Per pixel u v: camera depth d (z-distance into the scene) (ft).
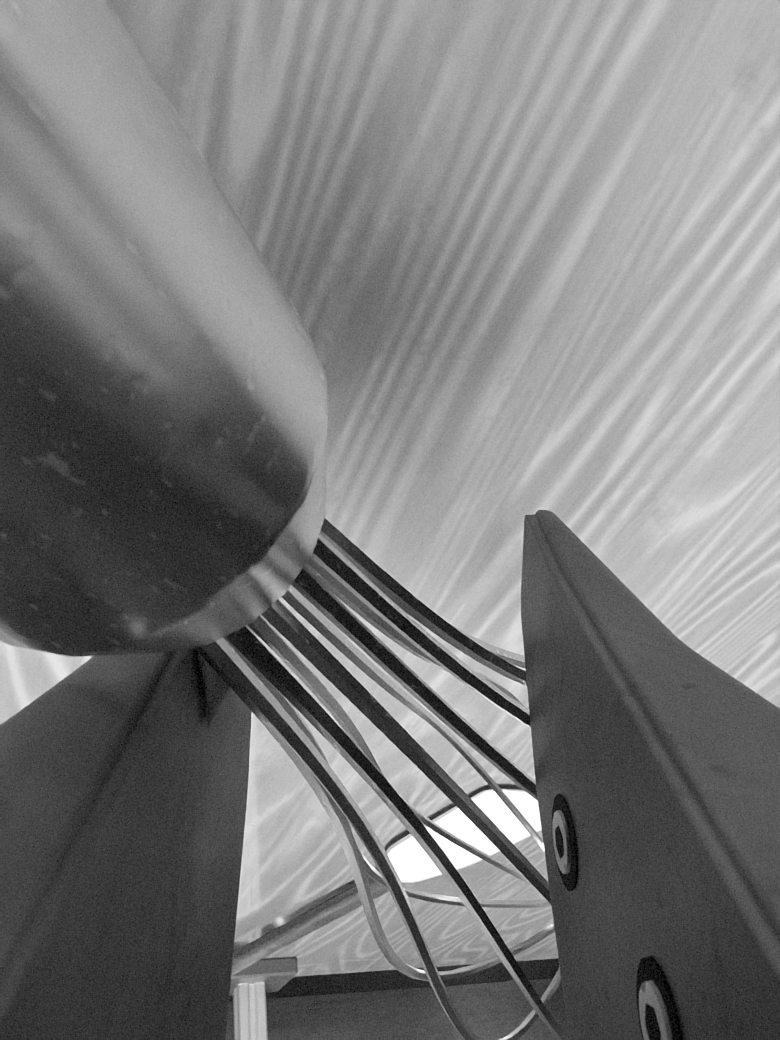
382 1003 3.409
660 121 0.527
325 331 0.621
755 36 0.493
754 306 0.653
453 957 2.395
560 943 0.261
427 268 0.590
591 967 0.228
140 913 0.182
